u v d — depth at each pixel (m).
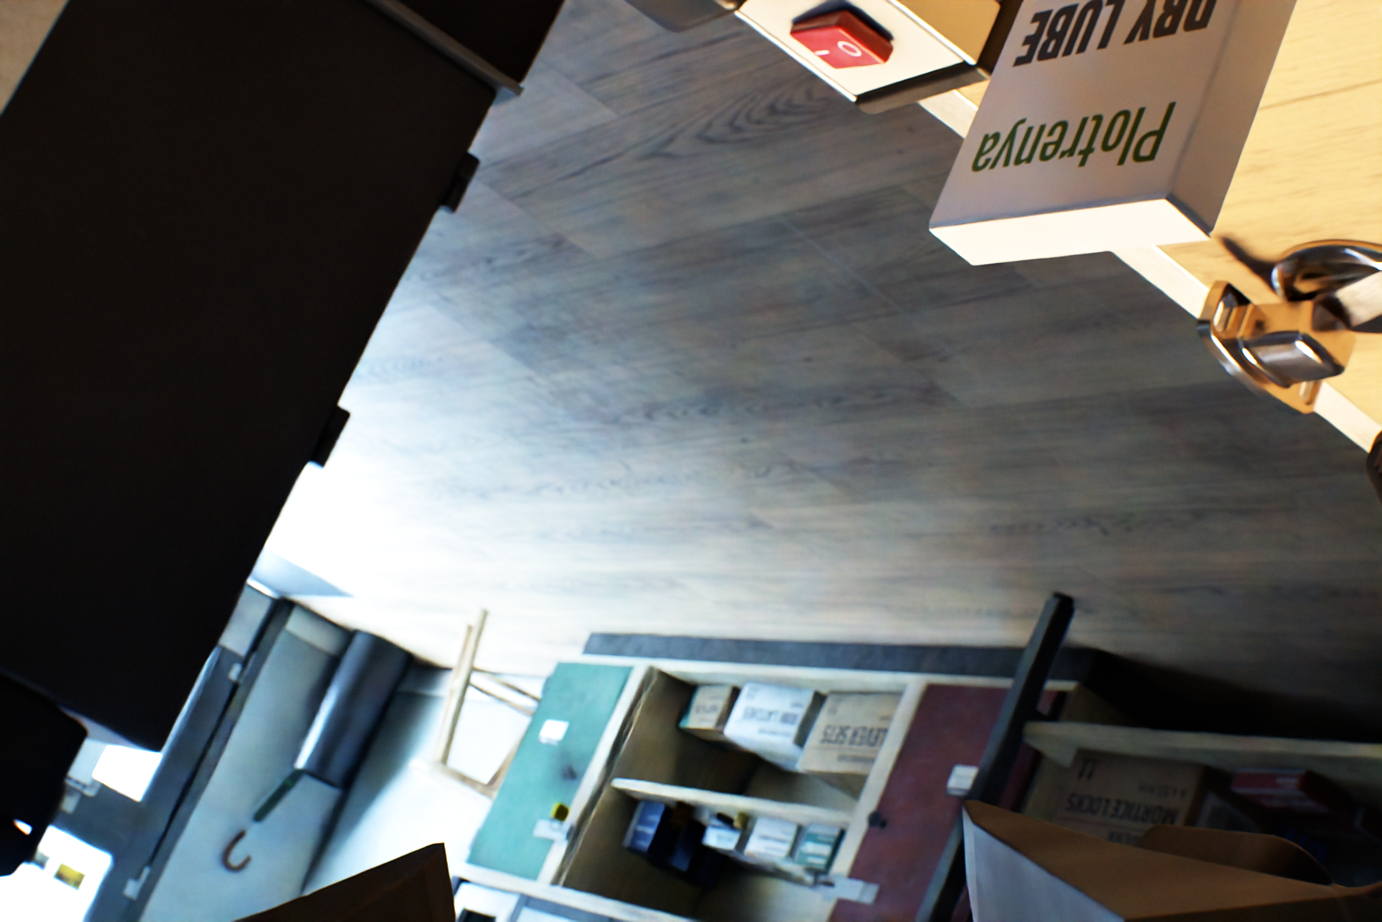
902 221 2.878
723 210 3.082
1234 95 0.469
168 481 2.059
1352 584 3.347
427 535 5.639
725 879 5.363
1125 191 0.468
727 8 0.621
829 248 3.049
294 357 2.129
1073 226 0.486
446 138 2.223
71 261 2.027
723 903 5.316
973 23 0.643
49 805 2.002
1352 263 0.735
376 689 7.208
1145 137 0.472
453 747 6.963
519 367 4.090
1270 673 3.883
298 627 7.364
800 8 0.656
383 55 2.195
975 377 3.242
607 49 2.786
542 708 5.732
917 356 3.262
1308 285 0.763
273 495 2.109
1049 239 0.496
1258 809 3.663
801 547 4.372
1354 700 3.826
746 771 5.503
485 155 3.257
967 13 0.642
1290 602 3.527
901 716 4.473
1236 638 3.791
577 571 5.315
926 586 4.262
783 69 2.642
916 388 3.376
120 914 7.014
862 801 4.427
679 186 3.071
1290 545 3.312
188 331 2.078
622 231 3.301
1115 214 0.473
